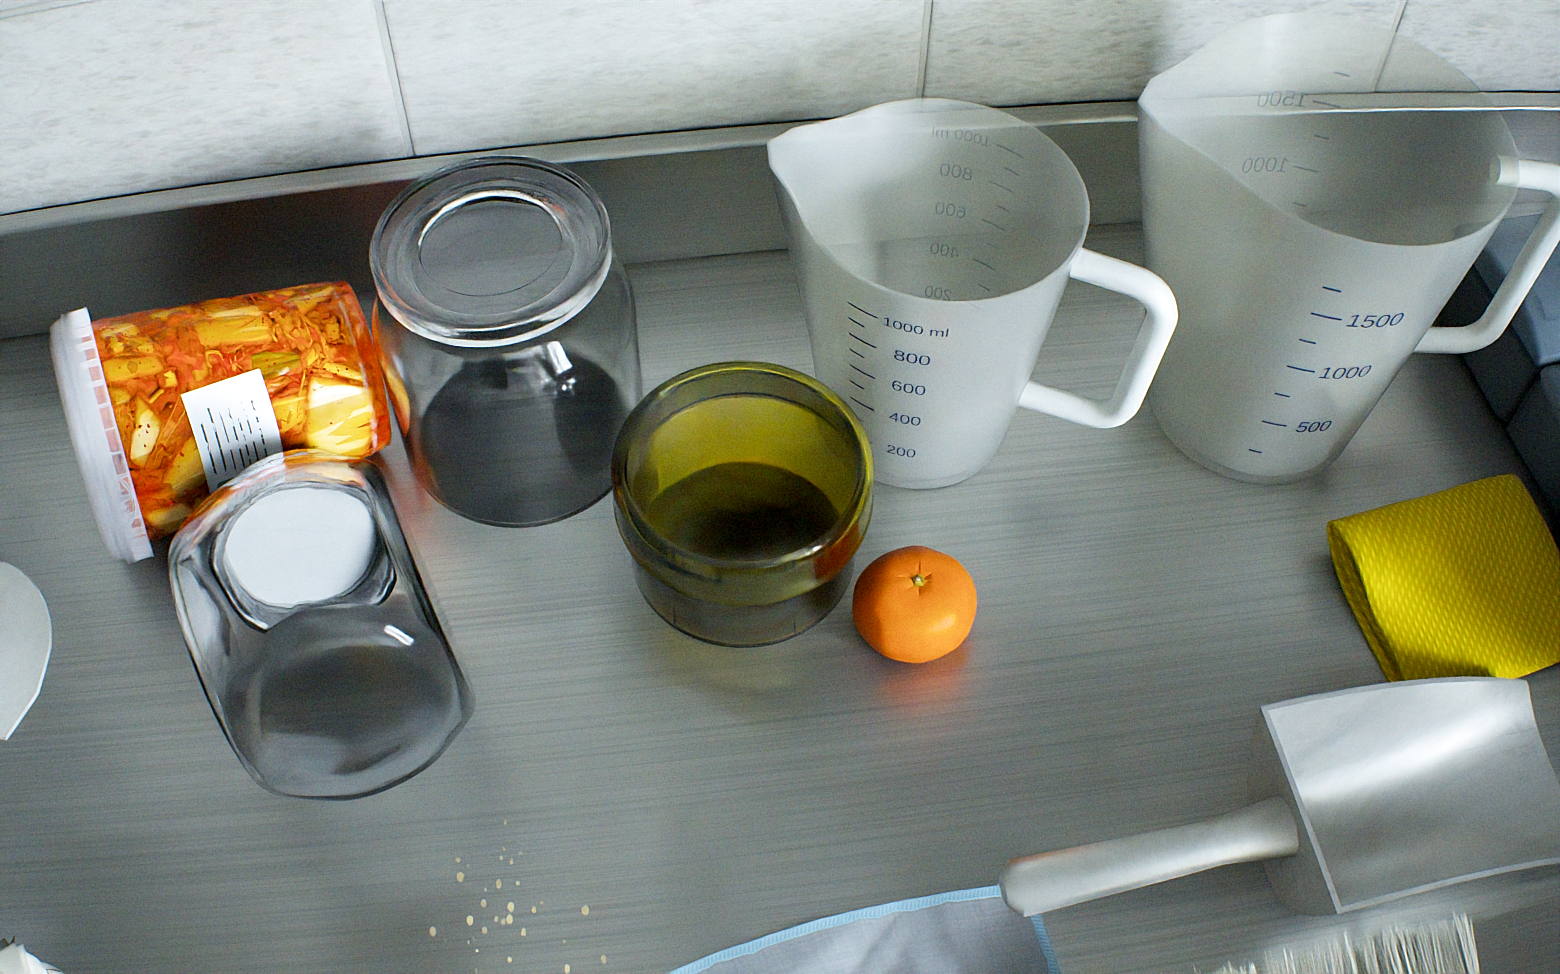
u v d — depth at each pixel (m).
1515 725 0.665
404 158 0.749
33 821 0.634
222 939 0.609
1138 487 0.741
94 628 0.688
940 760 0.662
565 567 0.711
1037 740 0.667
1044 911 0.588
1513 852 0.622
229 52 0.676
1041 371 0.779
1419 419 0.768
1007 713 0.674
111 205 0.728
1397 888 0.595
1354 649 0.693
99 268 0.753
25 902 0.613
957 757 0.662
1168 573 0.715
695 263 0.815
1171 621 0.701
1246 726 0.672
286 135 0.724
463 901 0.622
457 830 0.640
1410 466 0.751
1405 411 0.771
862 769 0.659
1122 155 0.792
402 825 0.640
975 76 0.756
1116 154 0.791
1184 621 0.701
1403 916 0.622
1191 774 0.659
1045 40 0.741
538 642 0.690
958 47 0.739
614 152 0.748
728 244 0.810
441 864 0.631
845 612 0.701
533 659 0.685
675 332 0.789
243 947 0.608
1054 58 0.752
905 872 0.633
